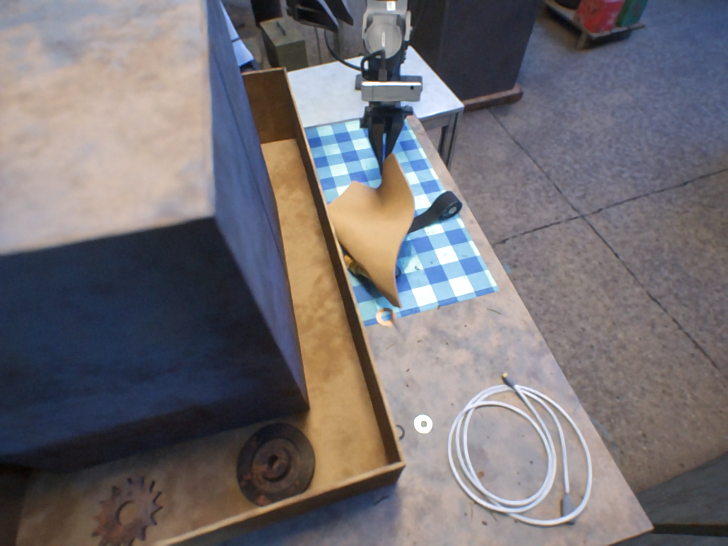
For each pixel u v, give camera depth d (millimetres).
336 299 679
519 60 2082
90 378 336
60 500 512
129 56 312
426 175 858
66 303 250
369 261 639
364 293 692
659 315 1500
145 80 294
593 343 1435
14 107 273
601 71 2446
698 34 2688
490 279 709
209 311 298
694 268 1622
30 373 305
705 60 2507
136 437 484
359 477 378
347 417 570
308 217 783
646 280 1588
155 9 357
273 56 2281
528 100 2273
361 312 671
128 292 256
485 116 2186
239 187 336
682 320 1489
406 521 504
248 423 554
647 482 1187
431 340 644
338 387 594
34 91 284
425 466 540
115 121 266
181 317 295
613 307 1519
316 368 611
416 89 595
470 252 743
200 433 536
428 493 522
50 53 313
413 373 613
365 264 645
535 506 514
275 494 498
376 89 591
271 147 900
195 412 466
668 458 1224
